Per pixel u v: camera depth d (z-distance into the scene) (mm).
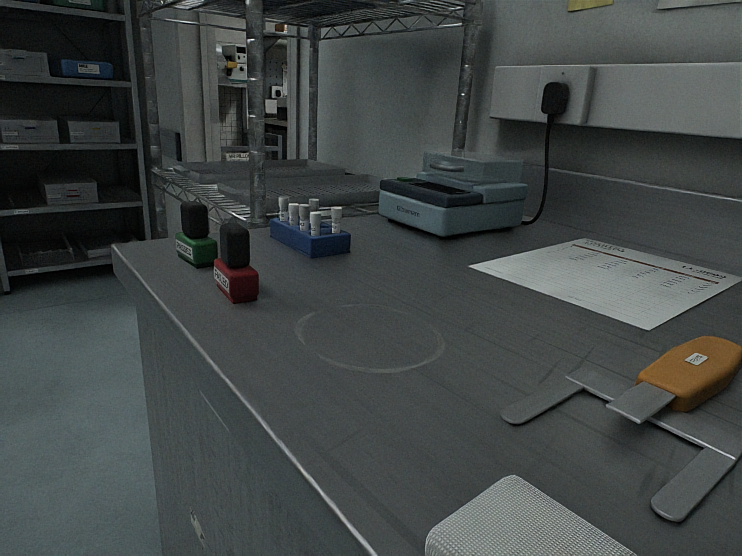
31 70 2555
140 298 533
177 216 2826
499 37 953
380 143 1286
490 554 202
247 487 408
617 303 527
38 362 2106
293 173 1165
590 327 469
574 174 844
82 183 2834
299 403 328
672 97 692
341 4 1002
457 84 1052
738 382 386
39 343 2258
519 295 538
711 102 656
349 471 271
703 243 705
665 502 256
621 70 740
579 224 850
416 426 312
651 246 762
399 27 1165
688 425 319
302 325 439
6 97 2976
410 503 252
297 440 293
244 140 3839
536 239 770
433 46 1090
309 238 612
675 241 733
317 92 1388
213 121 2526
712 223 692
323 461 277
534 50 898
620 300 536
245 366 368
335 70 1394
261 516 391
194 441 524
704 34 689
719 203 682
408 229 785
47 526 1336
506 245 728
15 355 2149
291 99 1588
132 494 1457
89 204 2848
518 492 235
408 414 323
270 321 443
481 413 328
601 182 808
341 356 390
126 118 3379
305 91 1536
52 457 1581
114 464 1567
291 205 654
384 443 294
